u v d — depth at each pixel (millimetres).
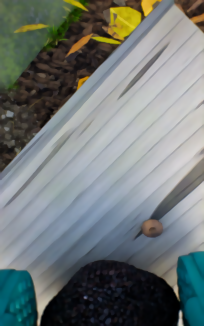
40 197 112
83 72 902
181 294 103
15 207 113
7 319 80
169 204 112
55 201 112
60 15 858
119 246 116
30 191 111
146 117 103
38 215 114
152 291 100
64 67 900
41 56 893
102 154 107
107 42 874
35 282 121
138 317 90
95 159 107
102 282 95
